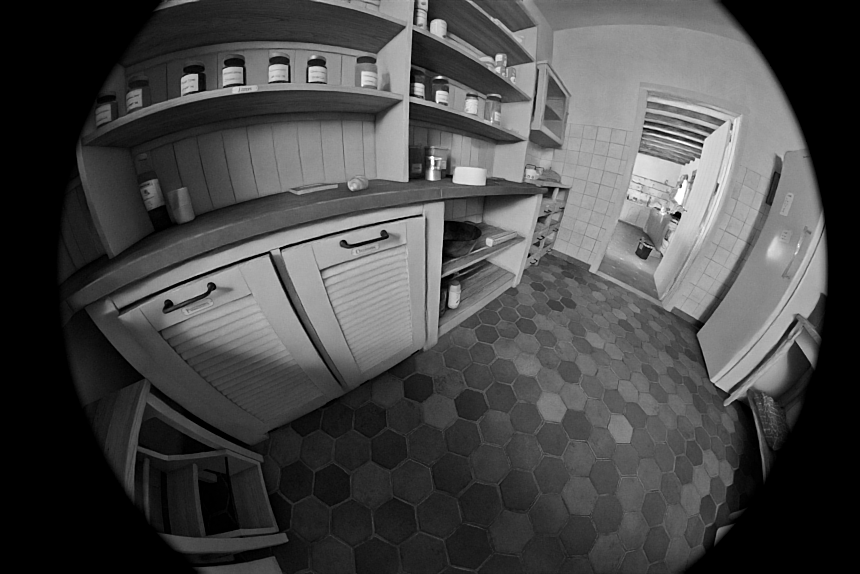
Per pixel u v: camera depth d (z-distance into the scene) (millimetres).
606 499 328
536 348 1046
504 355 1009
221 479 265
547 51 1208
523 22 676
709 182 827
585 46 1004
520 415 710
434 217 654
